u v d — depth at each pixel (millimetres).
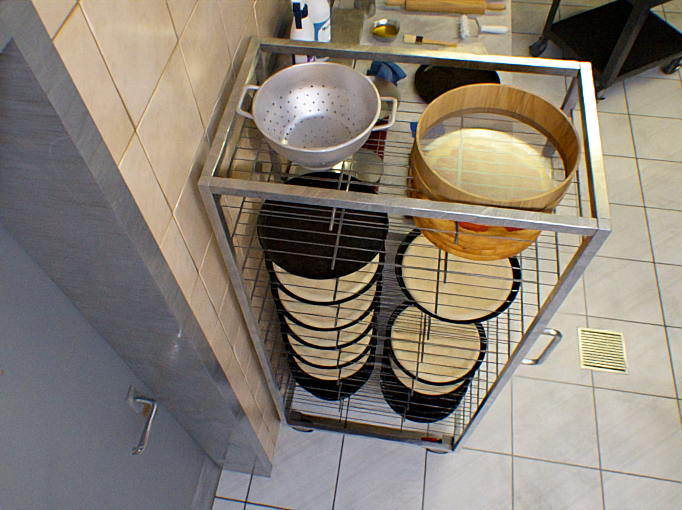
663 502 2149
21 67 555
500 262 1454
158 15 817
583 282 2677
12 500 944
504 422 2331
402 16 2371
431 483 2212
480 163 1085
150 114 830
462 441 2000
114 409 1275
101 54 686
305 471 2252
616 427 2305
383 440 2162
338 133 1138
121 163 763
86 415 1154
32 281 926
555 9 3272
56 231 825
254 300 1625
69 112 625
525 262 2745
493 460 2252
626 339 2511
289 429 2345
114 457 1305
